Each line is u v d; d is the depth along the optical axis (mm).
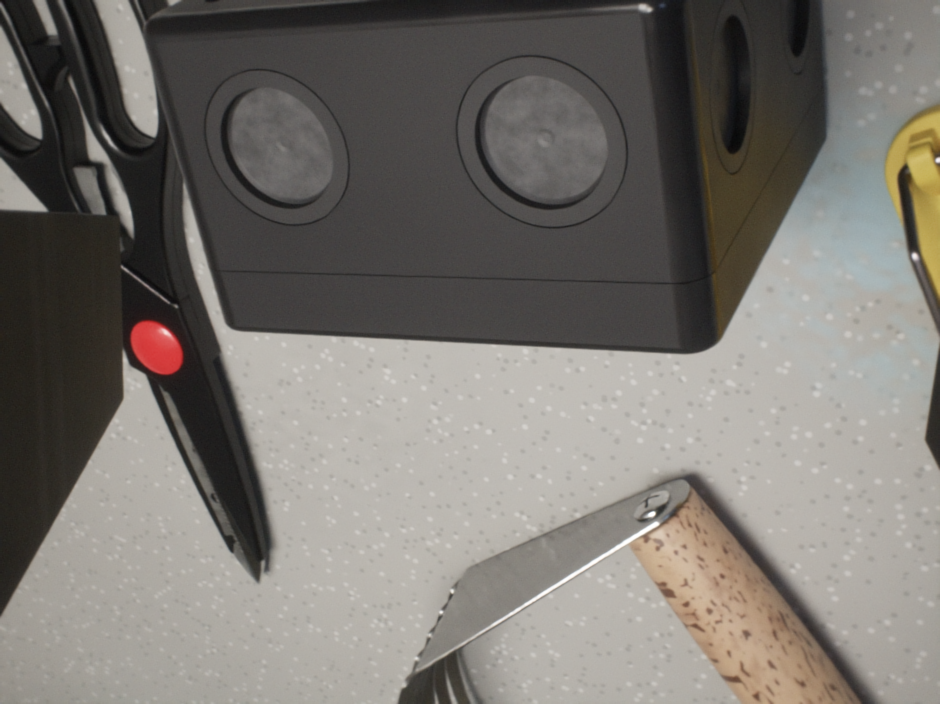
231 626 476
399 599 434
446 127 223
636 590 391
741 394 344
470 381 378
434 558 418
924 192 293
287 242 248
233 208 250
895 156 292
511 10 208
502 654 426
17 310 60
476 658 432
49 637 526
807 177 309
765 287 327
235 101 241
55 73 374
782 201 261
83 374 68
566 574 356
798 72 268
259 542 435
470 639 363
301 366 402
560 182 222
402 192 233
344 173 236
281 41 228
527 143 221
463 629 372
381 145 230
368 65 223
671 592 352
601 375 359
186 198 388
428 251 236
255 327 262
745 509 361
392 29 218
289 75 230
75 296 66
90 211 394
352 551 432
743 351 338
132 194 380
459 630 374
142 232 386
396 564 426
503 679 432
